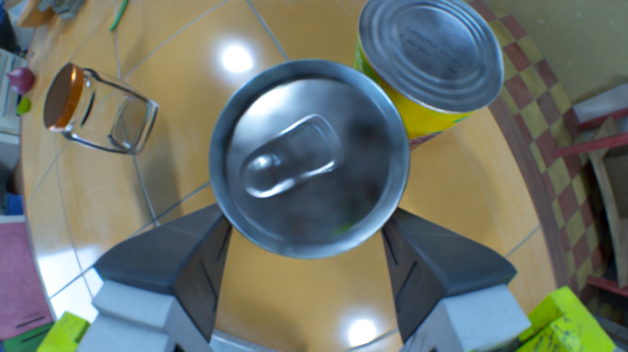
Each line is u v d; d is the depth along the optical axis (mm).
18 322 451
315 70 83
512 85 991
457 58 82
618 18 393
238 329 182
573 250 857
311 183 81
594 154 643
